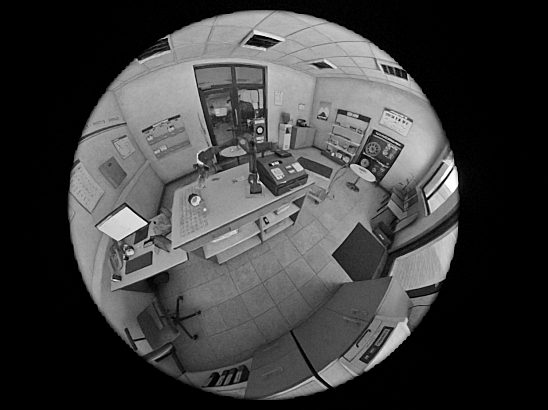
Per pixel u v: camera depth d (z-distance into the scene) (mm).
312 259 1291
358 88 1458
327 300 920
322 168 1647
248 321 824
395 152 1573
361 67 733
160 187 2202
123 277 418
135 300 493
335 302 743
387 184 2120
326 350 275
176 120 1656
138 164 1411
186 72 1009
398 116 1042
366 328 254
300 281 1117
